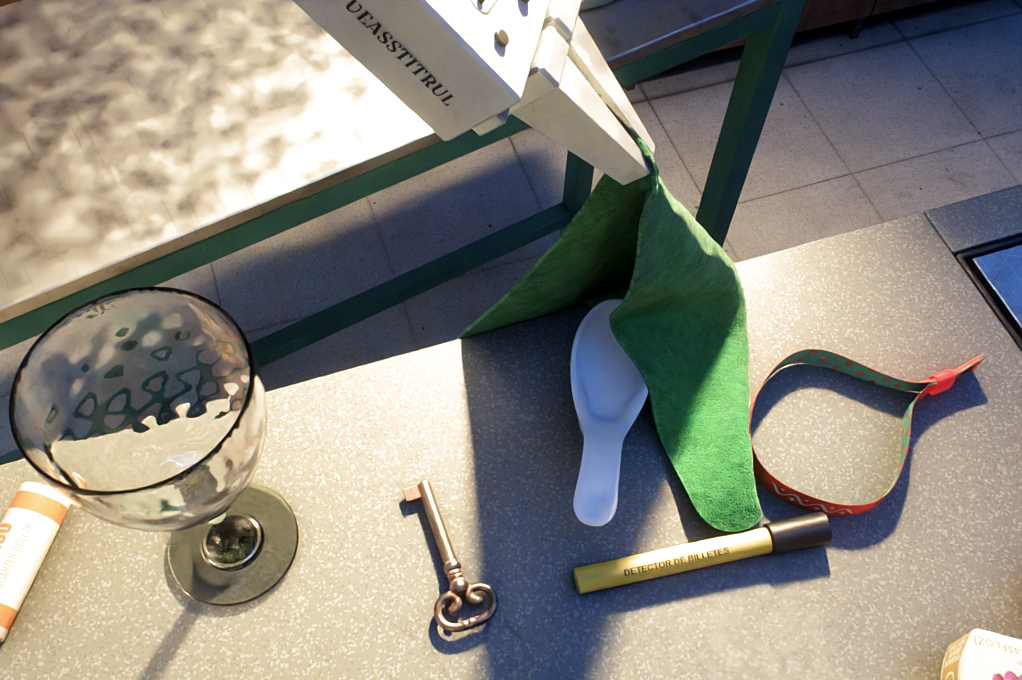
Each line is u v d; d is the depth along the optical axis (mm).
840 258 594
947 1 2176
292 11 866
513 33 330
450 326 1697
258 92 813
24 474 506
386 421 528
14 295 701
